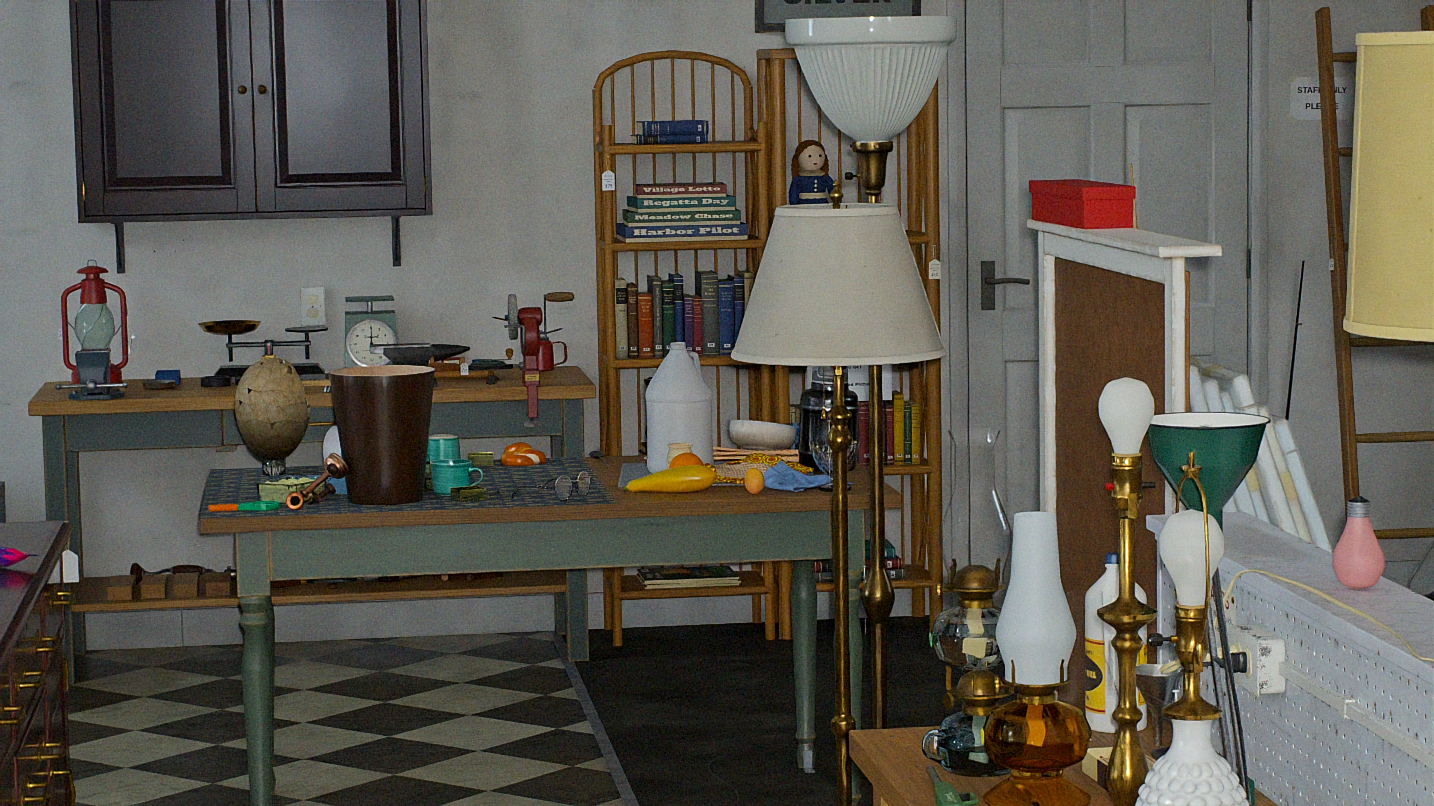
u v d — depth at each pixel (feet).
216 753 25.362
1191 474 10.478
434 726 26.237
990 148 30.674
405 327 30.083
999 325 30.876
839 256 16.618
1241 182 31.052
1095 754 12.802
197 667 29.010
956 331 30.770
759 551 22.143
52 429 28.084
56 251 29.564
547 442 30.387
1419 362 31.492
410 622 30.348
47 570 16.160
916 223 30.522
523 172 30.077
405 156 29.128
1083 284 15.870
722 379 30.553
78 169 28.736
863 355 16.518
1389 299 10.046
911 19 17.276
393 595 28.691
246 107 28.881
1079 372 16.010
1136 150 30.894
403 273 30.025
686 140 29.420
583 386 28.457
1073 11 30.653
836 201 16.968
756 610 30.743
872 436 17.949
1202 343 31.175
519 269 30.171
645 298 29.521
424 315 30.095
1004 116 30.698
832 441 17.075
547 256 30.194
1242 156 31.025
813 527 22.177
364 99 29.022
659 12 30.089
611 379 29.404
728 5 30.172
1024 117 30.712
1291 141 31.069
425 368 22.196
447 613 30.387
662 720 26.312
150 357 29.787
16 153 29.419
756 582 30.038
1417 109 9.921
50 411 27.838
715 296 29.619
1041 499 16.670
